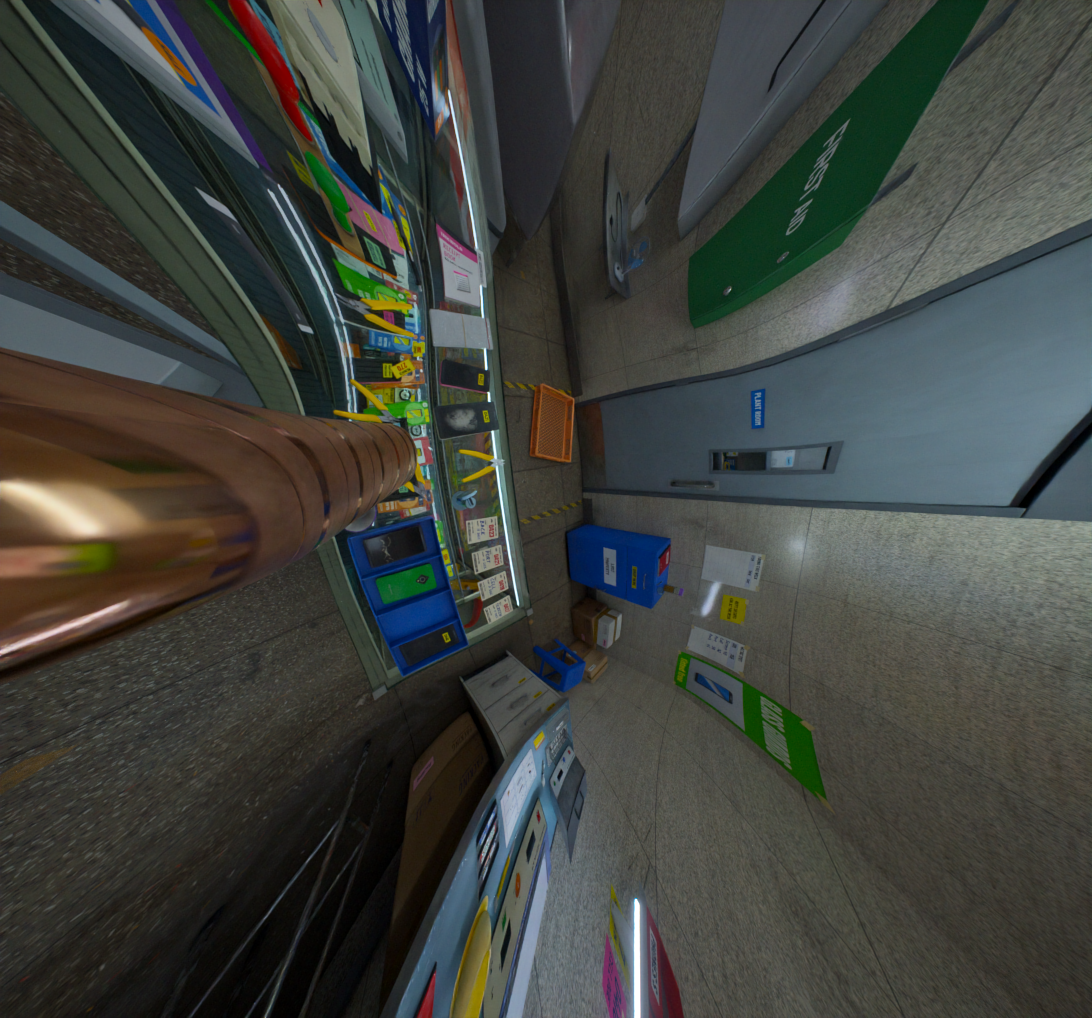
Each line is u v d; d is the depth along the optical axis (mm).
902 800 1142
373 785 1175
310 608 924
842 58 935
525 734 1049
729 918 1145
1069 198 762
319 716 988
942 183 825
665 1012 1004
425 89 411
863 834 1268
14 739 715
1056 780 940
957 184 816
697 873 1189
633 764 1416
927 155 840
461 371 509
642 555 1596
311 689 956
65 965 834
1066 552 807
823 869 1253
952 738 1004
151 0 285
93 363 543
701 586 1566
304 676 936
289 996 1141
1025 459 796
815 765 1284
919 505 867
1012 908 1095
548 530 2065
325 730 1009
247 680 853
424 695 1317
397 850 1316
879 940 1186
